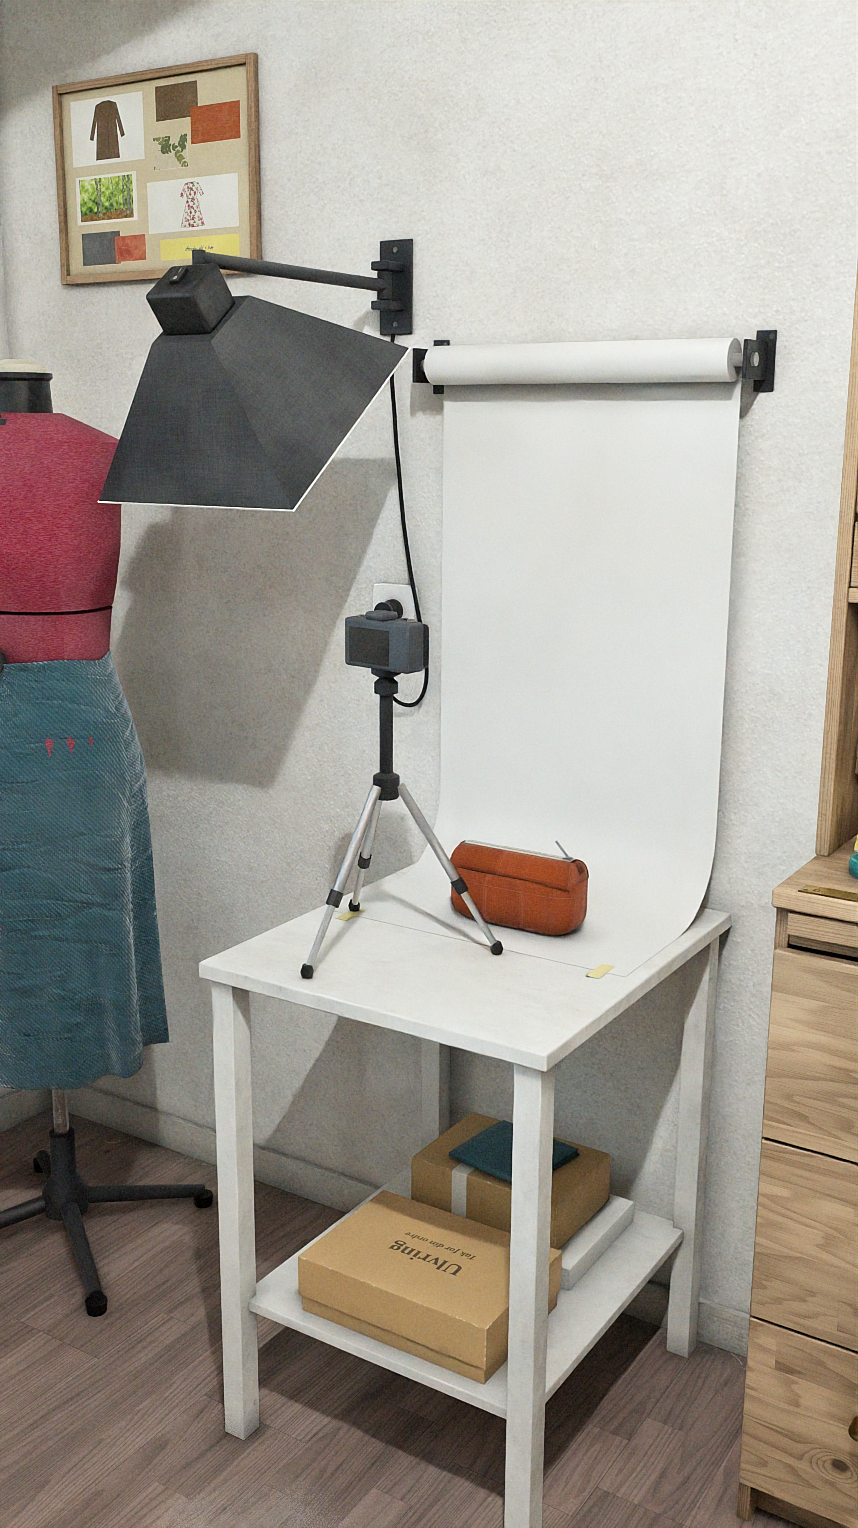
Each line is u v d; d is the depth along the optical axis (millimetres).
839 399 1882
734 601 2013
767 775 2036
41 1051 2323
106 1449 2019
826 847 1802
